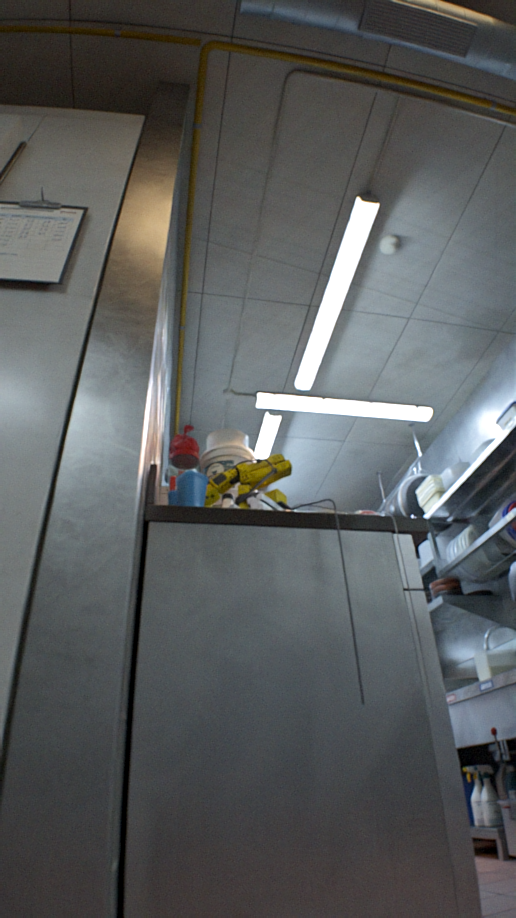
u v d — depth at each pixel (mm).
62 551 684
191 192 2077
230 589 929
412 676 891
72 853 491
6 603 633
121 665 642
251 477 1237
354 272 2567
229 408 3447
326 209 2269
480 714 2159
